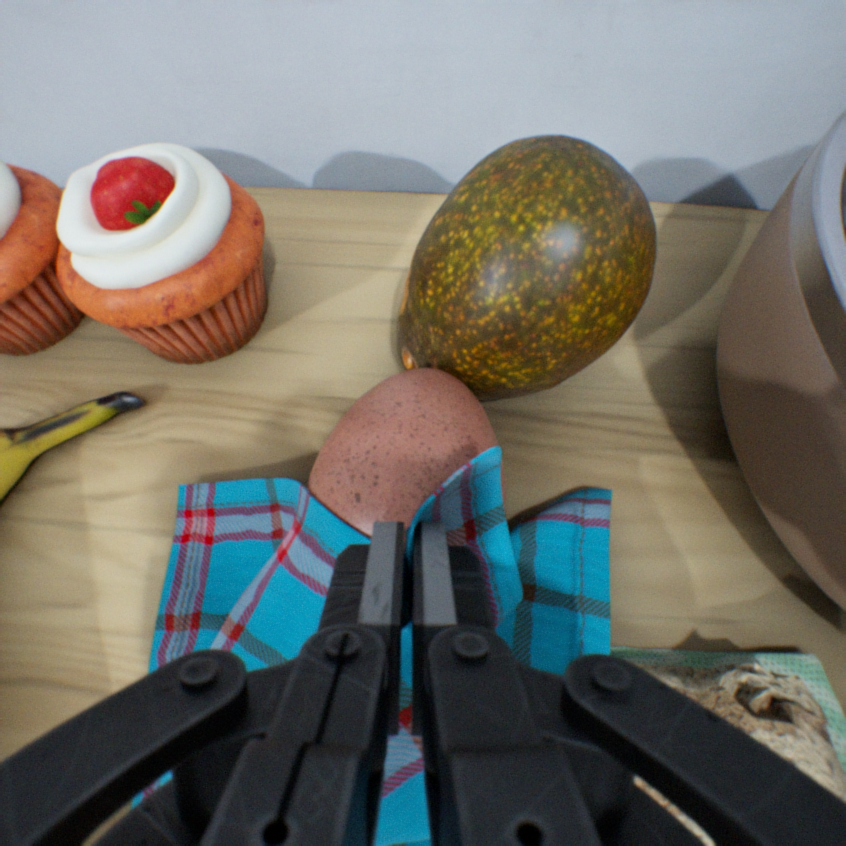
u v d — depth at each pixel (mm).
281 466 198
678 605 172
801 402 136
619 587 176
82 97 244
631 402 205
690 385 208
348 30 210
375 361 217
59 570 183
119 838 68
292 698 67
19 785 55
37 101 248
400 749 110
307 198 260
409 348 185
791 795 56
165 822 69
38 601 179
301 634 143
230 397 212
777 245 150
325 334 224
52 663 170
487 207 145
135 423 208
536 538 168
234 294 194
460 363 164
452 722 64
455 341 160
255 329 223
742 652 164
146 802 72
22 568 184
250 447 202
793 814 54
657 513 186
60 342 227
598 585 159
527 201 139
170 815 70
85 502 194
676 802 57
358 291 234
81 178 175
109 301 172
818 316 127
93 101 245
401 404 146
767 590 173
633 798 74
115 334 227
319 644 77
